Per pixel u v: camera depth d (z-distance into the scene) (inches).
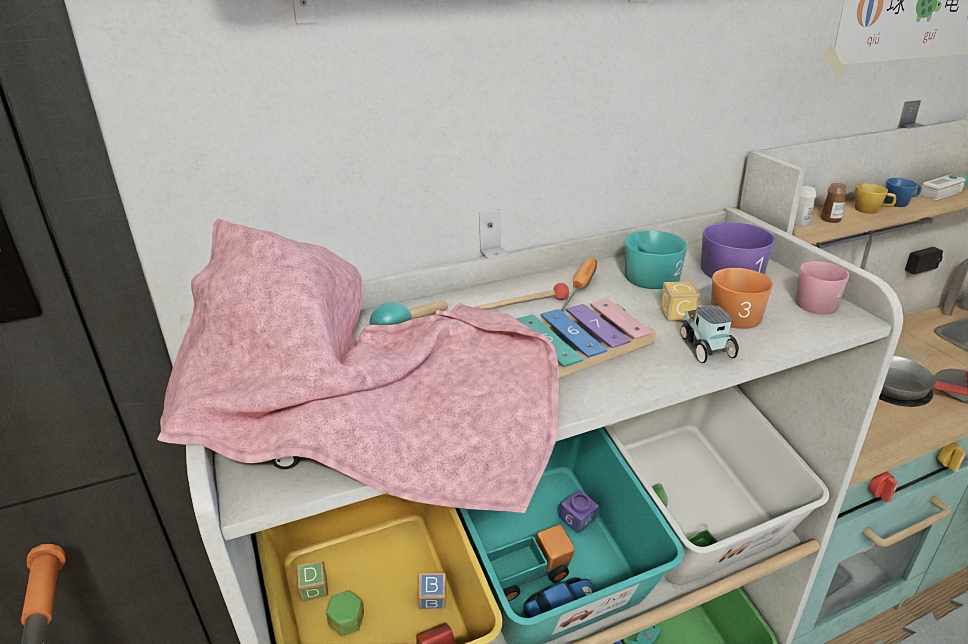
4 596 33.15
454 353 27.18
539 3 30.07
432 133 30.97
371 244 32.35
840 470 35.19
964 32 41.58
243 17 25.69
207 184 28.06
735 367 27.71
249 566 27.18
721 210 39.37
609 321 30.94
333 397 23.01
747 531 33.65
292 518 21.59
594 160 35.13
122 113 25.55
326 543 37.11
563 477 41.56
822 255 33.35
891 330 30.47
